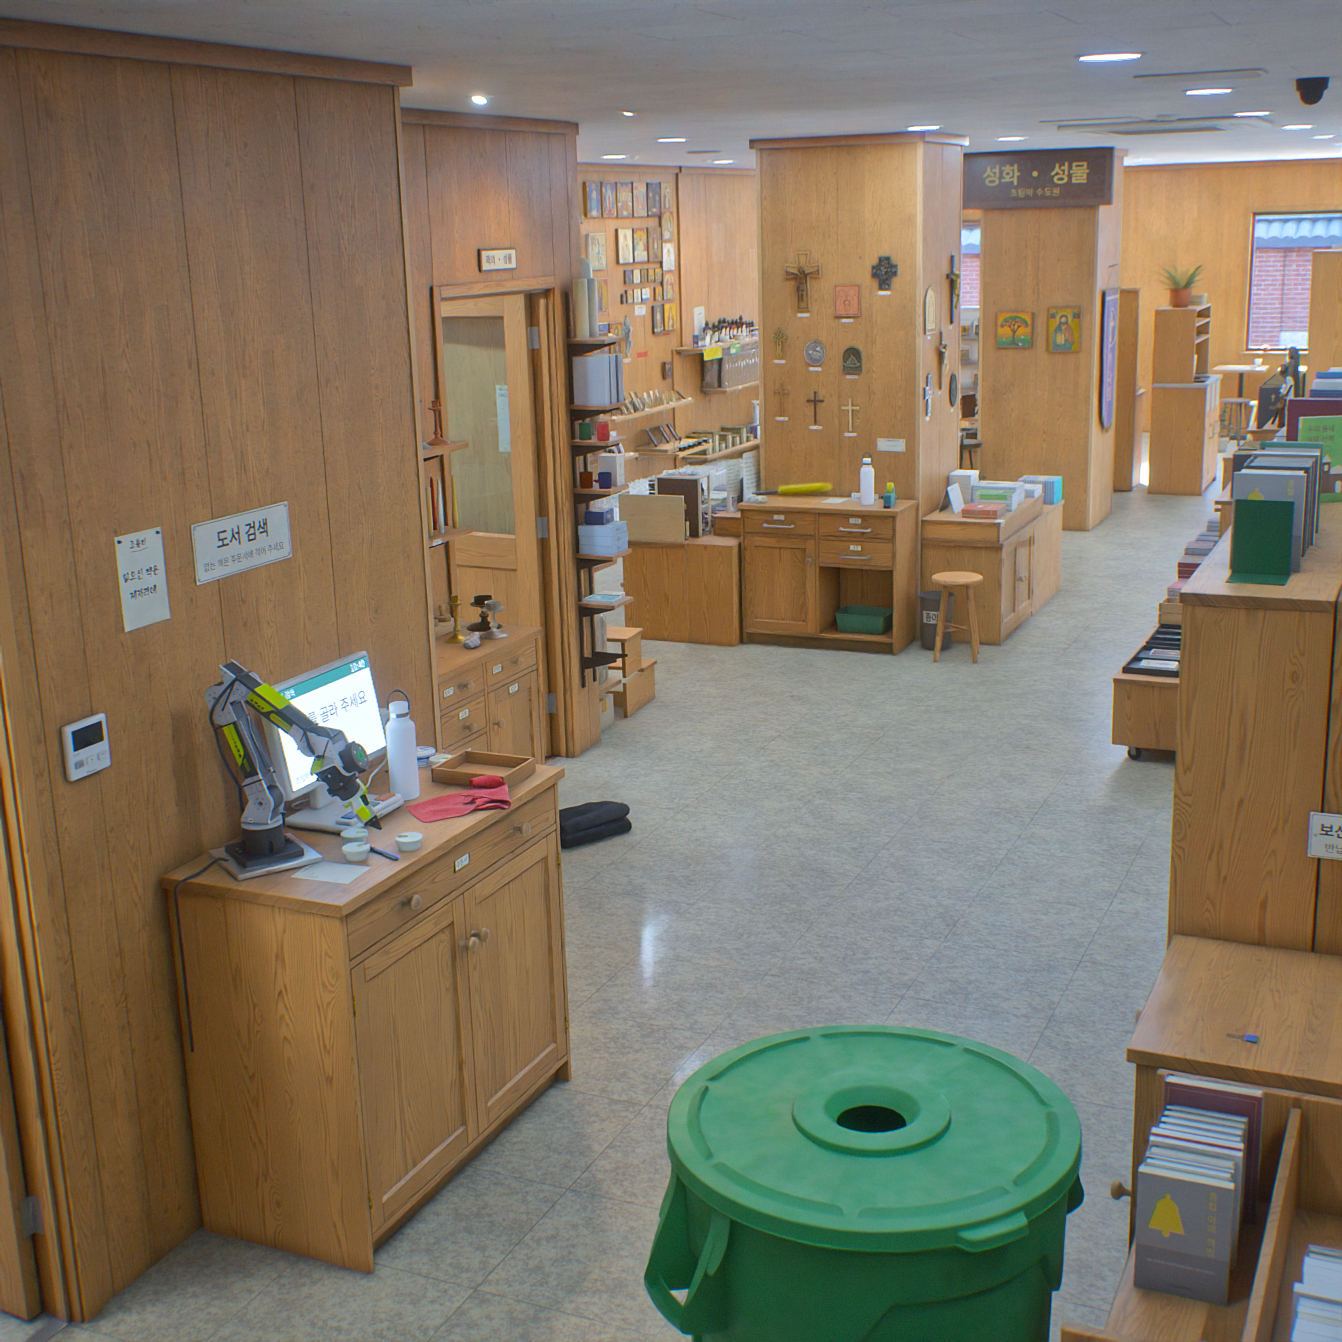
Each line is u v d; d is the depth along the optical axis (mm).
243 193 4035
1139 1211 2578
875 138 9119
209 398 3982
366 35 3805
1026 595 10091
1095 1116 4577
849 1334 2665
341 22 3553
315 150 4270
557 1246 4066
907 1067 3083
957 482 10002
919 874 6287
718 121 7567
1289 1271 2635
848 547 9372
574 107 6373
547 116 6858
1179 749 3377
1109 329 12768
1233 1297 2576
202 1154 4113
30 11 3237
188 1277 3988
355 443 4520
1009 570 9656
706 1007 5277
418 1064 4119
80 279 3585
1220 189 17513
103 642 3729
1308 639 3227
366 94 4445
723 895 6146
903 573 9412
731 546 9569
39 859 3587
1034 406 12806
